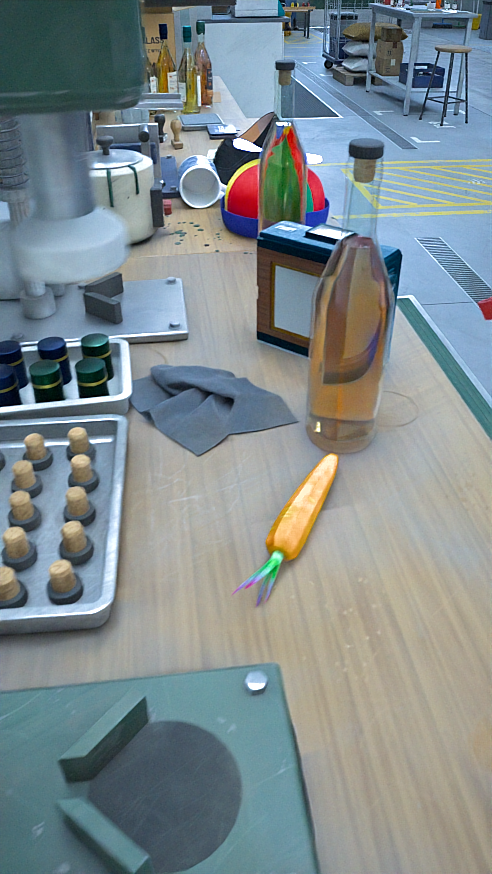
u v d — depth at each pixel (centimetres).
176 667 49.3
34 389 73.7
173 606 53.9
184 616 53.1
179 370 78.1
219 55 474.1
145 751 41.8
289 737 42.6
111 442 70.7
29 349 81.8
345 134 556.1
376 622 52.5
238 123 198.2
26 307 91.1
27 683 48.2
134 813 38.6
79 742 39.2
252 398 74.9
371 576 56.3
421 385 80.3
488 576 56.2
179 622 52.6
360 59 752.1
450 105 664.1
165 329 89.1
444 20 1356.5
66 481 65.6
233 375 81.4
